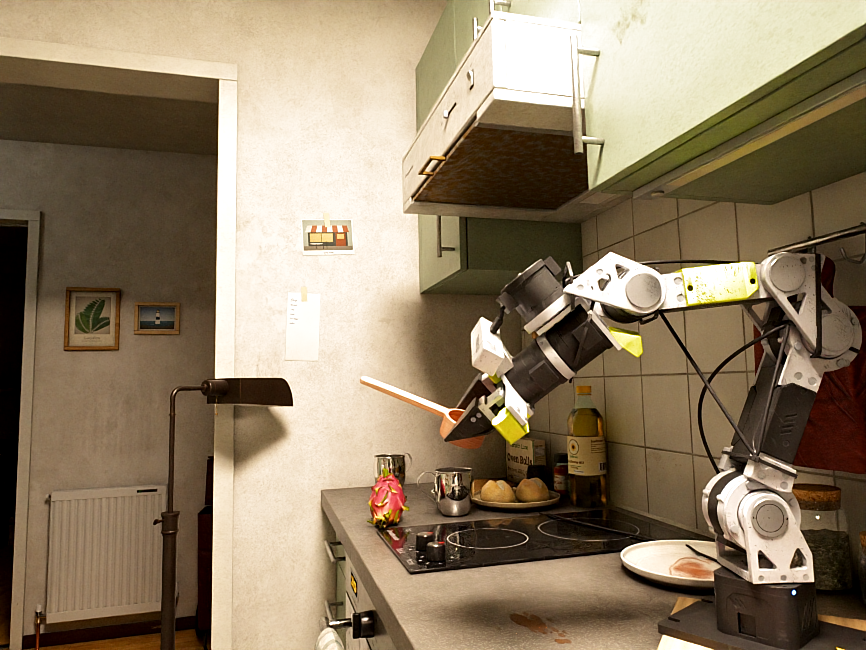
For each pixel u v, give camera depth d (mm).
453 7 1538
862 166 811
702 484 1133
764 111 637
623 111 809
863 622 680
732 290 645
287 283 1749
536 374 647
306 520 1699
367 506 1461
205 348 3288
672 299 647
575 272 1554
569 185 1273
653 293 635
